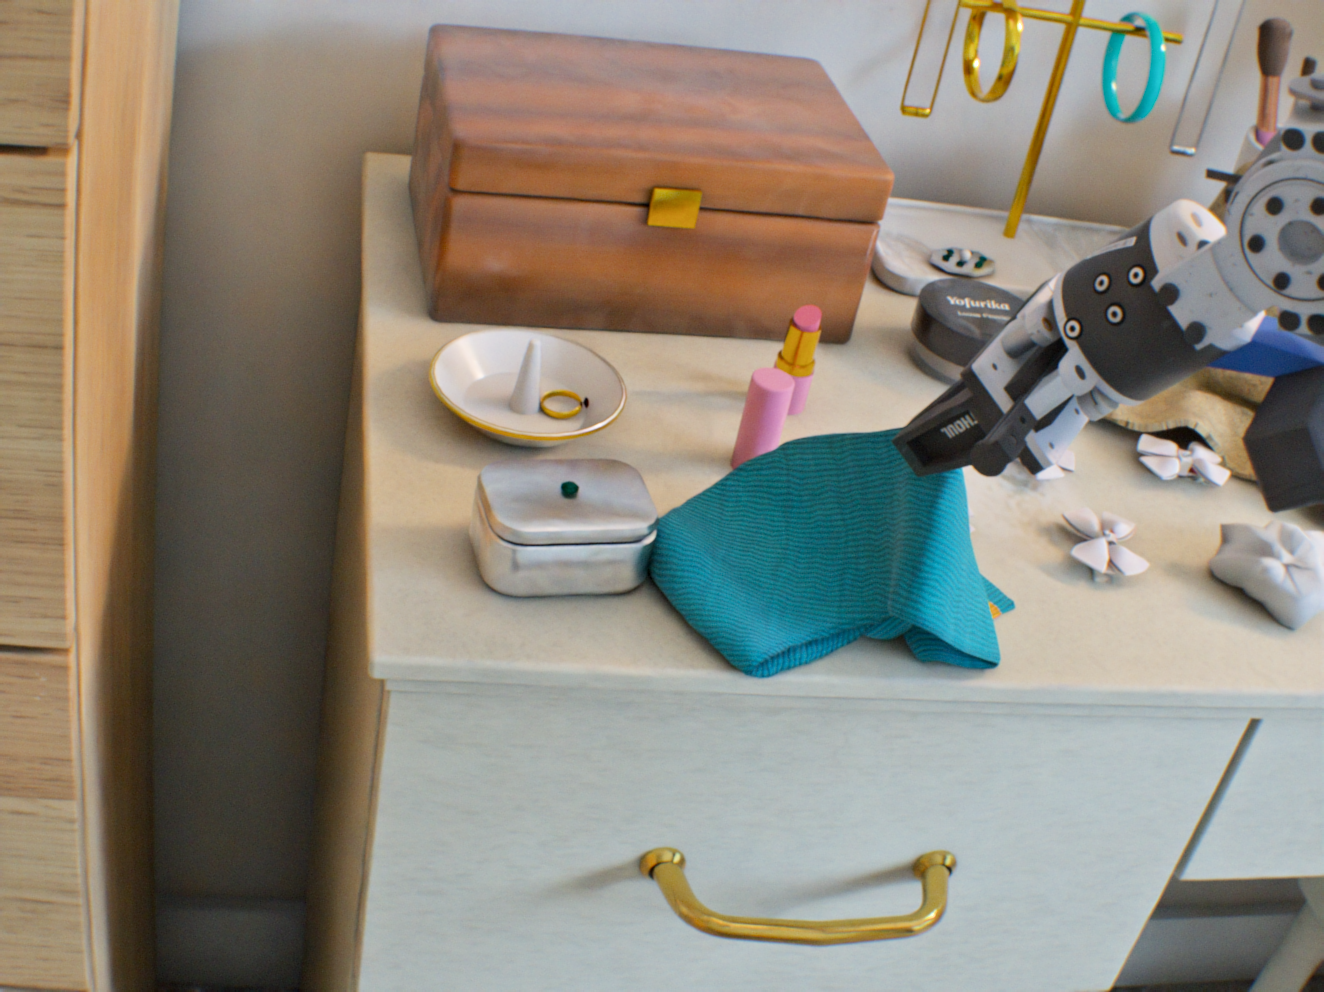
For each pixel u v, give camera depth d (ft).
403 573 2.405
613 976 2.761
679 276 2.970
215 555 3.976
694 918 2.529
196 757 4.326
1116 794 2.680
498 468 2.428
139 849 3.764
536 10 3.338
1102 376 2.083
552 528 2.347
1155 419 3.016
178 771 4.346
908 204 3.548
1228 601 2.708
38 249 1.865
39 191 1.826
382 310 2.938
